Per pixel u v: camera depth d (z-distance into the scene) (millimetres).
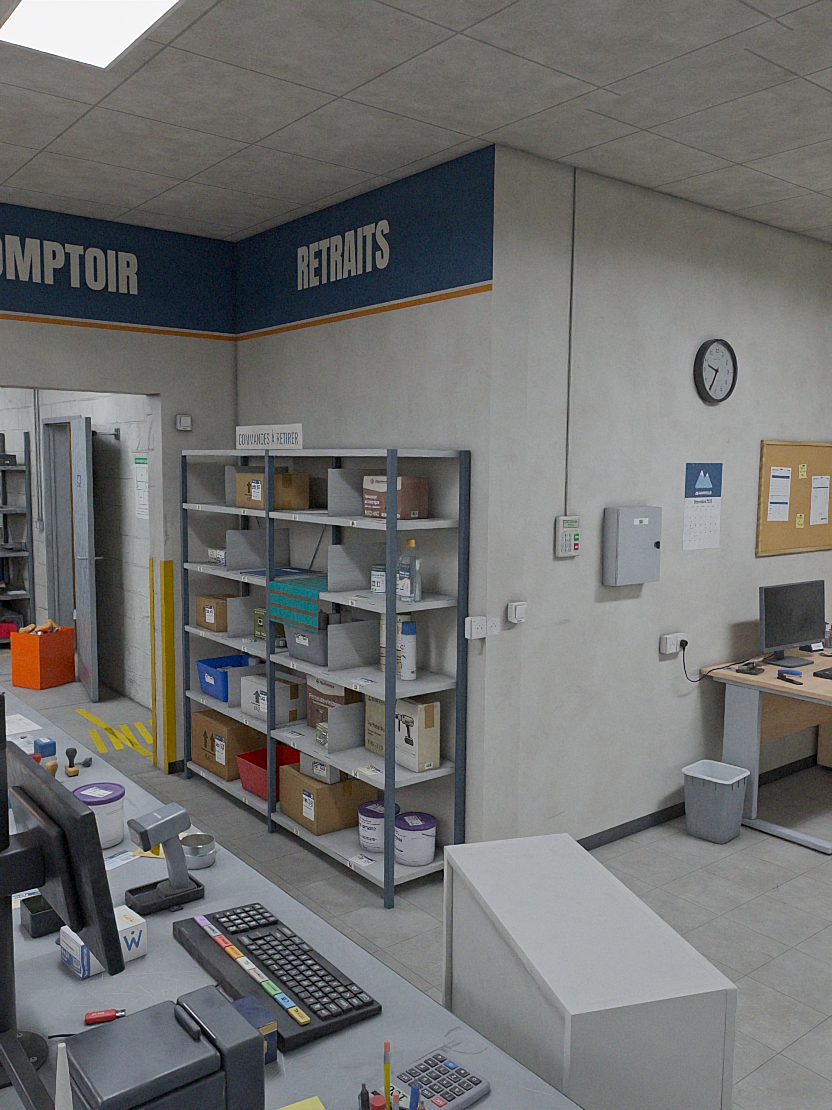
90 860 1151
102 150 3613
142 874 1870
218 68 2842
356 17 2505
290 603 4083
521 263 3627
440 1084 1227
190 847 1890
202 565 4829
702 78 2880
